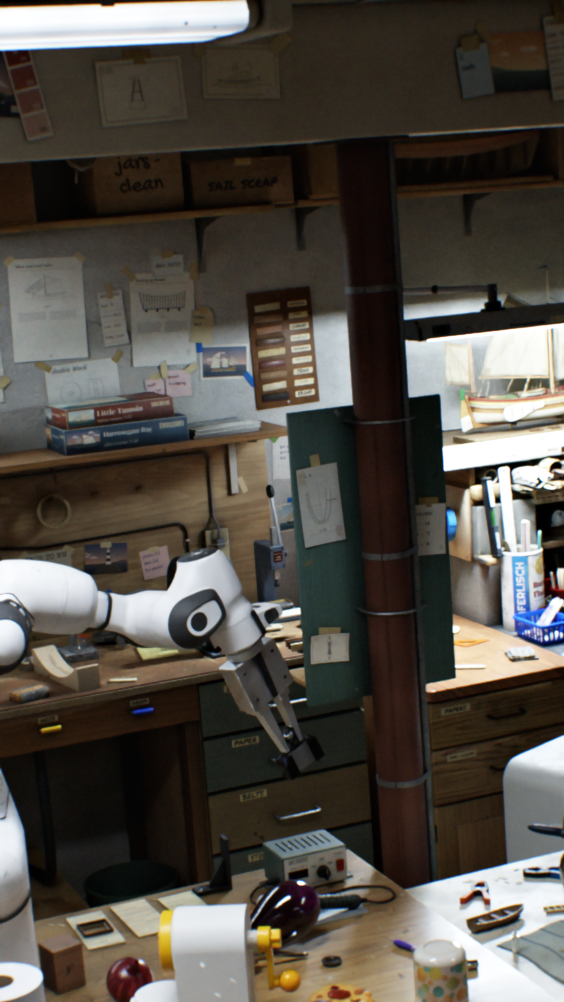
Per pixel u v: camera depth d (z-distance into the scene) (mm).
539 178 5200
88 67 2949
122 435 4860
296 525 3376
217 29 2300
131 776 5183
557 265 5571
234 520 5237
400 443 3341
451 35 3200
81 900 4729
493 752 4688
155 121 3005
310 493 3374
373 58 3147
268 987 2967
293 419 3340
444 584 3522
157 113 3004
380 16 3140
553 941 3106
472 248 5445
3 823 2719
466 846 4696
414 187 5062
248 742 4690
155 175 4763
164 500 5141
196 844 4697
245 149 5109
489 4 3220
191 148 3042
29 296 4923
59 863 5210
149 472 5110
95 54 2950
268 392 5244
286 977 2785
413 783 3451
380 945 3096
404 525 3368
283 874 3332
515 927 3176
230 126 3061
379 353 3288
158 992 2824
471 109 3237
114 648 4908
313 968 3025
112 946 3172
